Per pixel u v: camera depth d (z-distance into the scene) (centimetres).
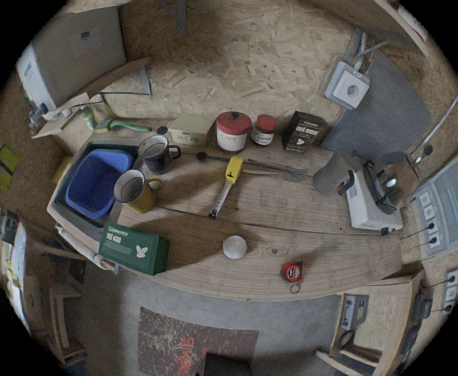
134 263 18.9
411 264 34.7
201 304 82.1
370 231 33.1
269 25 17.9
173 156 39.7
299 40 19.7
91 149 42.3
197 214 32.0
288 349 60.3
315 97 33.9
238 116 33.9
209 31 20.9
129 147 42.0
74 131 53.8
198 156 39.5
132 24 13.8
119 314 61.4
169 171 37.0
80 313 43.0
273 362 52.6
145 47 22.9
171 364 44.1
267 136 40.0
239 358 56.2
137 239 21.1
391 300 36.7
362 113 31.1
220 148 41.5
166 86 37.2
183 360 49.5
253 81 34.2
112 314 58.8
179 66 30.8
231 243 28.3
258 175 39.1
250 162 41.2
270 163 40.8
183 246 28.0
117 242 20.0
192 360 51.0
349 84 21.2
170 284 23.4
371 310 50.1
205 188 35.5
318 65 24.5
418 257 30.5
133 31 16.3
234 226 31.4
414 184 17.3
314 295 23.8
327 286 24.9
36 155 38.6
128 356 36.1
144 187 25.9
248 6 13.5
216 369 39.0
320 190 37.8
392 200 24.2
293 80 31.1
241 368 44.0
